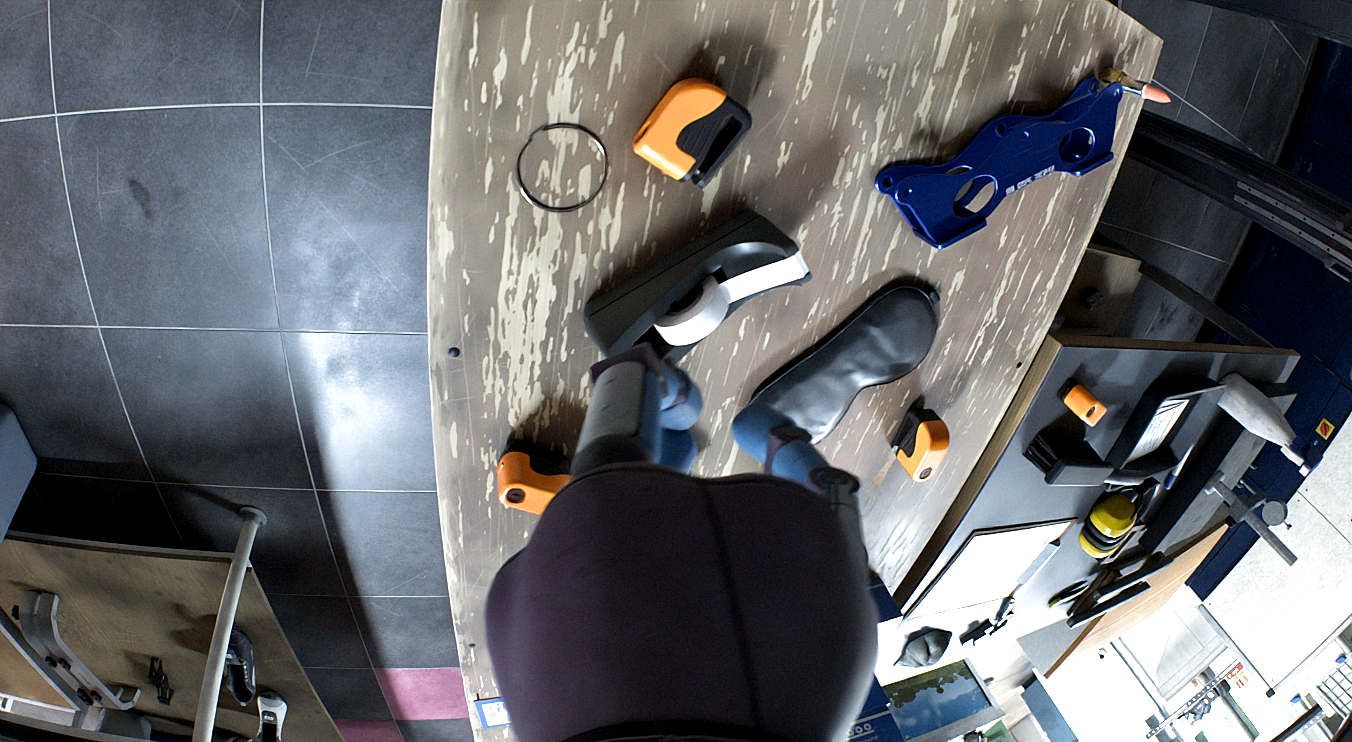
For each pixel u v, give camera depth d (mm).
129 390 1085
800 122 420
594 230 423
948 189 445
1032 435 733
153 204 912
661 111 364
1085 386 714
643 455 130
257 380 1194
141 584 1181
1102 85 469
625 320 415
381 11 895
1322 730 2127
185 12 757
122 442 1142
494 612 117
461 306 424
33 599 1052
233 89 869
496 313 436
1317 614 1552
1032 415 706
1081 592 1205
